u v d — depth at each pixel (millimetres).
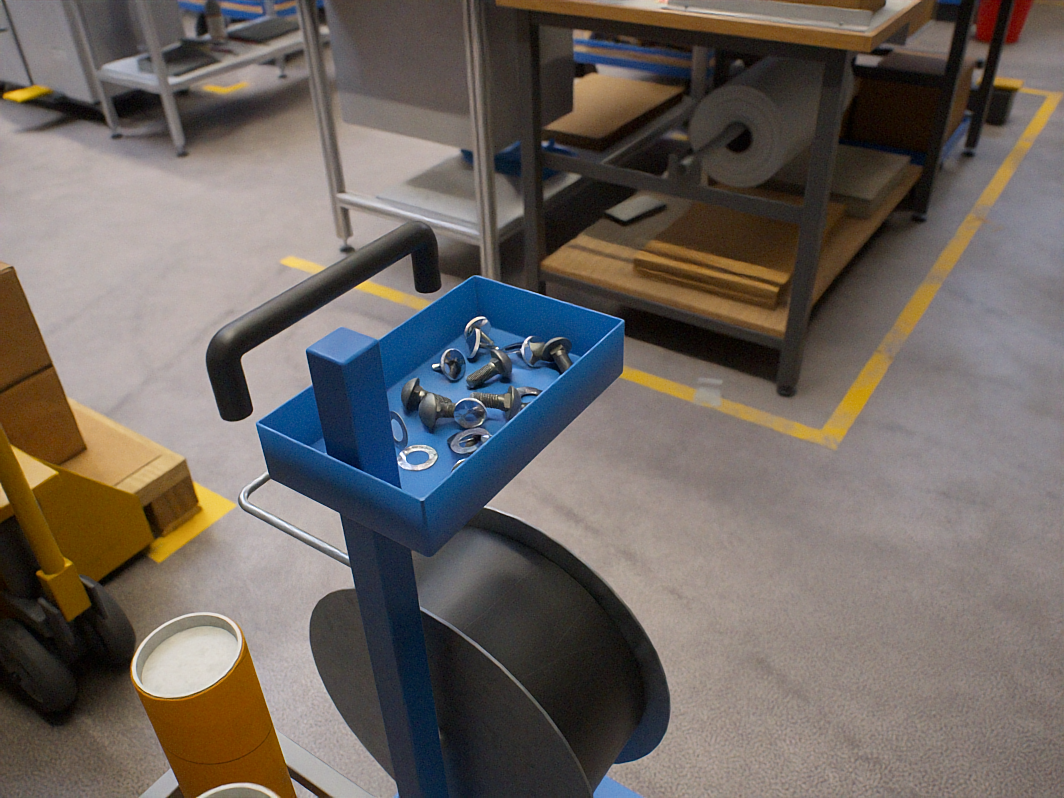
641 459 2040
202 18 4856
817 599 1695
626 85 3419
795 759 1433
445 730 1001
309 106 4142
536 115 2236
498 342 948
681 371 2317
